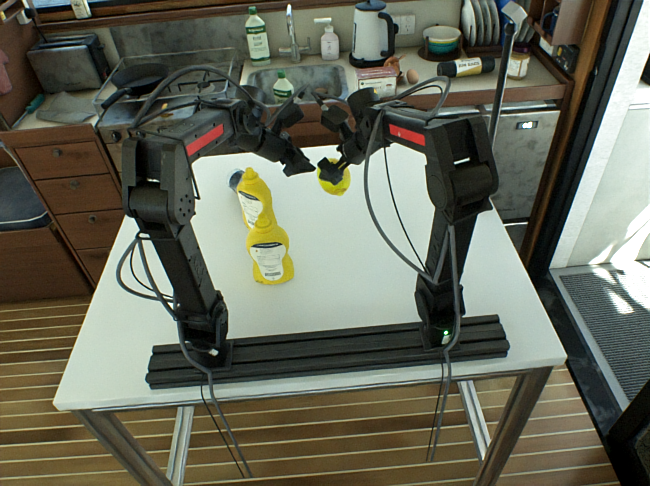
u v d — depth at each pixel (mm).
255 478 1615
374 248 1179
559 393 1776
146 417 1800
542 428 1683
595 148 1777
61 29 1848
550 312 2045
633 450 1502
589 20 1514
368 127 860
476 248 1159
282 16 1886
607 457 1593
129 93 1712
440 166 635
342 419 1754
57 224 1936
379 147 913
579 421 1692
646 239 2149
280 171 1445
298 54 1919
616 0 1374
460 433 1689
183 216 677
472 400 1555
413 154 1472
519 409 1090
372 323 1013
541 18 1611
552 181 1880
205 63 1994
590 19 1508
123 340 1016
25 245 2016
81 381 946
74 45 1795
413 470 1605
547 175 1911
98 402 920
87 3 1878
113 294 1115
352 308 1045
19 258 2082
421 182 1365
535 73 1753
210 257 1188
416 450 1654
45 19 1897
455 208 660
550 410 1730
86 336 1029
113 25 1853
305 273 1130
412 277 1102
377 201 1313
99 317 1066
